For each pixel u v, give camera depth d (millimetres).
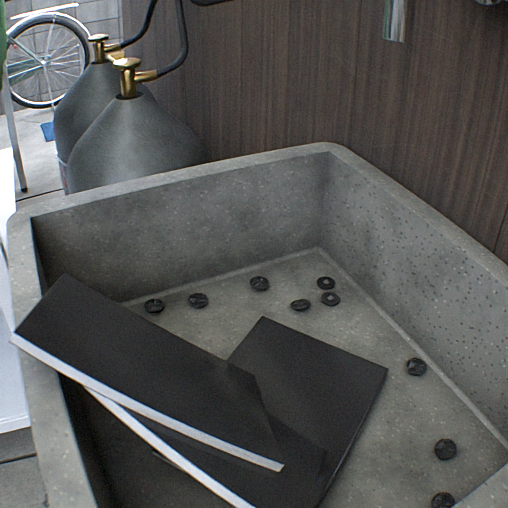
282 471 350
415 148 549
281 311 627
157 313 620
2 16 1288
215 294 653
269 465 344
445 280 498
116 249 582
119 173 899
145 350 408
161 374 382
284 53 762
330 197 678
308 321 612
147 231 589
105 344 372
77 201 531
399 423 477
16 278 415
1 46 1189
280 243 702
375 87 583
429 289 527
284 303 640
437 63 472
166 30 1302
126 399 318
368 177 587
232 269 687
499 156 432
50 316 355
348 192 634
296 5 686
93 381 312
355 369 530
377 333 593
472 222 492
